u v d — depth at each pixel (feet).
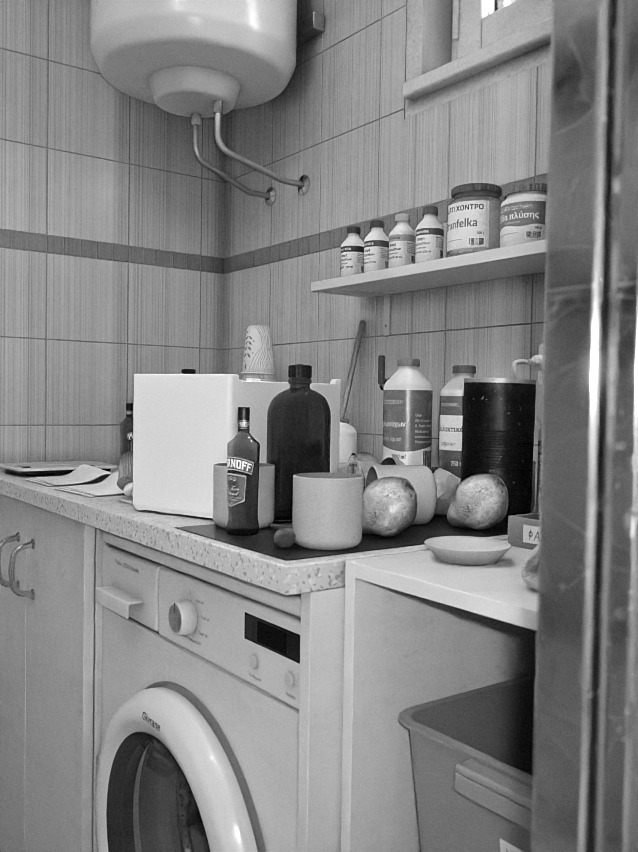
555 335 1.165
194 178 7.003
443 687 3.061
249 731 3.248
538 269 4.344
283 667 3.029
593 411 1.118
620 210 1.104
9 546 5.557
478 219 4.357
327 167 5.978
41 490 4.813
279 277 6.490
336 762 2.864
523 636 3.318
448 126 4.992
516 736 3.165
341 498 2.969
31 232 6.223
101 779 4.093
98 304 6.547
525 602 2.270
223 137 7.153
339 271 5.867
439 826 2.716
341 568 2.849
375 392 5.553
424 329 5.168
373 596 2.847
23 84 6.153
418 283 4.920
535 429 4.472
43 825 5.000
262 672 3.145
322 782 2.831
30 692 5.197
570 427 1.145
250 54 5.454
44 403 6.322
